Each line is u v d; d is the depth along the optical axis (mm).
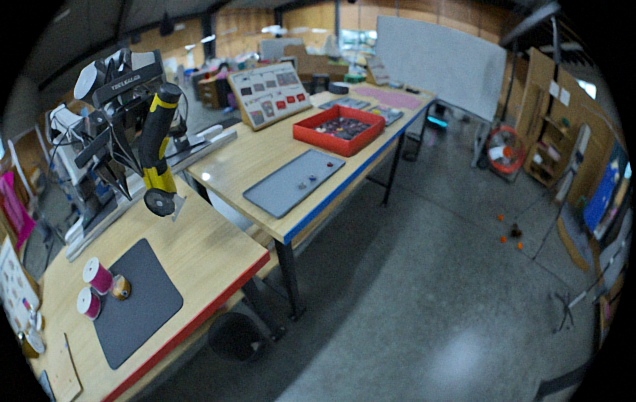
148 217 541
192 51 8929
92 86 143
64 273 331
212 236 494
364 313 1149
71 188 864
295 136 837
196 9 6969
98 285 311
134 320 305
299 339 1045
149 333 294
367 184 2023
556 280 950
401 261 1400
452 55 1633
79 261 384
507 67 5434
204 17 7472
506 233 1498
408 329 1042
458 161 2438
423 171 2211
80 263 380
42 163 2701
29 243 1117
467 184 2060
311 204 572
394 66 2231
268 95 959
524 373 516
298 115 1068
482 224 1607
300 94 1099
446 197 1889
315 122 922
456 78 1788
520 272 1161
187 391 723
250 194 600
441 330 997
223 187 633
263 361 939
